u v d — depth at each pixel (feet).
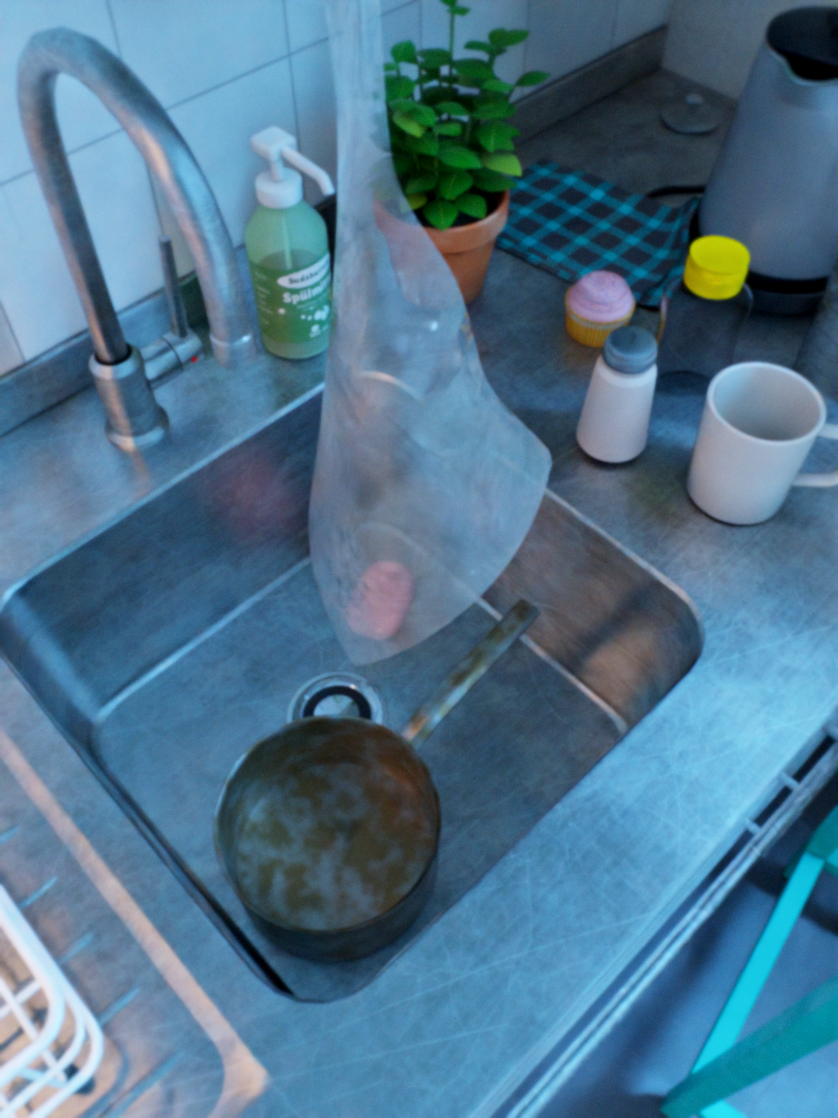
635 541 2.435
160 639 2.894
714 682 2.195
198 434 2.667
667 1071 4.334
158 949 1.863
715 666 2.220
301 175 2.902
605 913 1.892
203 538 2.778
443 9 2.896
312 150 2.873
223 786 2.413
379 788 2.699
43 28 2.104
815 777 2.319
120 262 2.630
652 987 4.552
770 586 2.350
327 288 2.710
